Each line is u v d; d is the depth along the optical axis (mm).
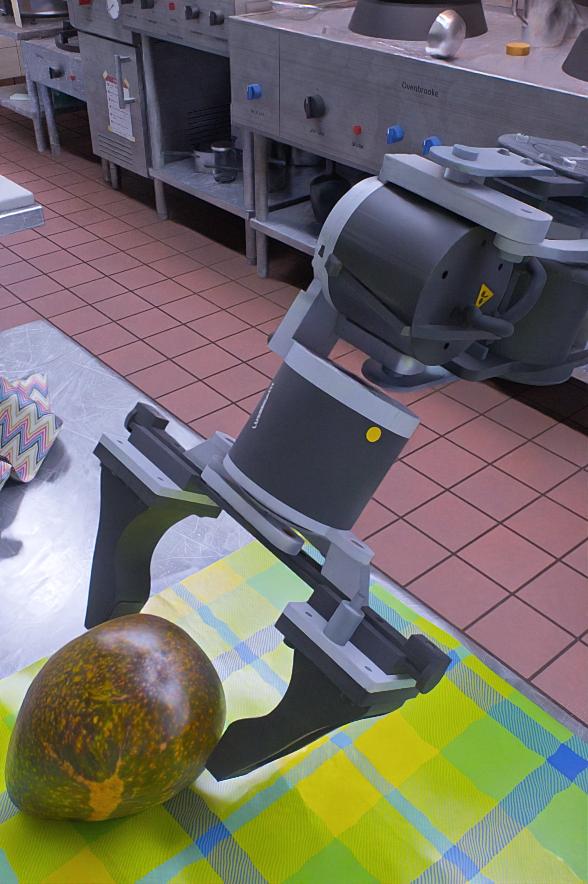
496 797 360
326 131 2326
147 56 3000
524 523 1879
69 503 520
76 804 319
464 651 422
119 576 363
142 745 306
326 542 332
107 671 314
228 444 347
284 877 333
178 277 2918
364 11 2330
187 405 2267
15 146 4134
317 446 304
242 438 323
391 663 290
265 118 2502
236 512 342
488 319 304
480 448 2107
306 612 302
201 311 2711
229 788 360
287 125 2439
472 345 363
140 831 346
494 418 2215
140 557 375
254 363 2445
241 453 318
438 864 337
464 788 364
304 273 2942
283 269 2970
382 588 460
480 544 1824
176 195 3575
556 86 1780
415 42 2252
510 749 379
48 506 518
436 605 1680
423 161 315
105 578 364
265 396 322
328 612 306
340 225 311
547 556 1793
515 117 1860
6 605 452
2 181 1036
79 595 458
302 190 3033
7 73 4619
